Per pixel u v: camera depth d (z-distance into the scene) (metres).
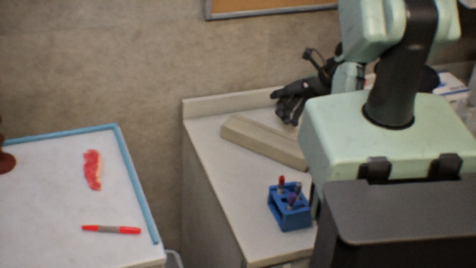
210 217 1.603
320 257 0.724
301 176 1.579
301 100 1.844
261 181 1.551
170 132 1.763
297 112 1.698
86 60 1.538
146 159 1.790
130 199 1.363
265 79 1.771
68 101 1.588
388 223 0.668
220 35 1.632
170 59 1.622
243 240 1.387
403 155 0.734
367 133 0.763
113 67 1.576
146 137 1.744
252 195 1.507
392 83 0.741
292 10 1.644
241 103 1.770
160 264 1.259
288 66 1.773
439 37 0.709
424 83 1.407
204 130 1.700
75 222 1.296
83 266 1.205
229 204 1.476
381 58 0.764
